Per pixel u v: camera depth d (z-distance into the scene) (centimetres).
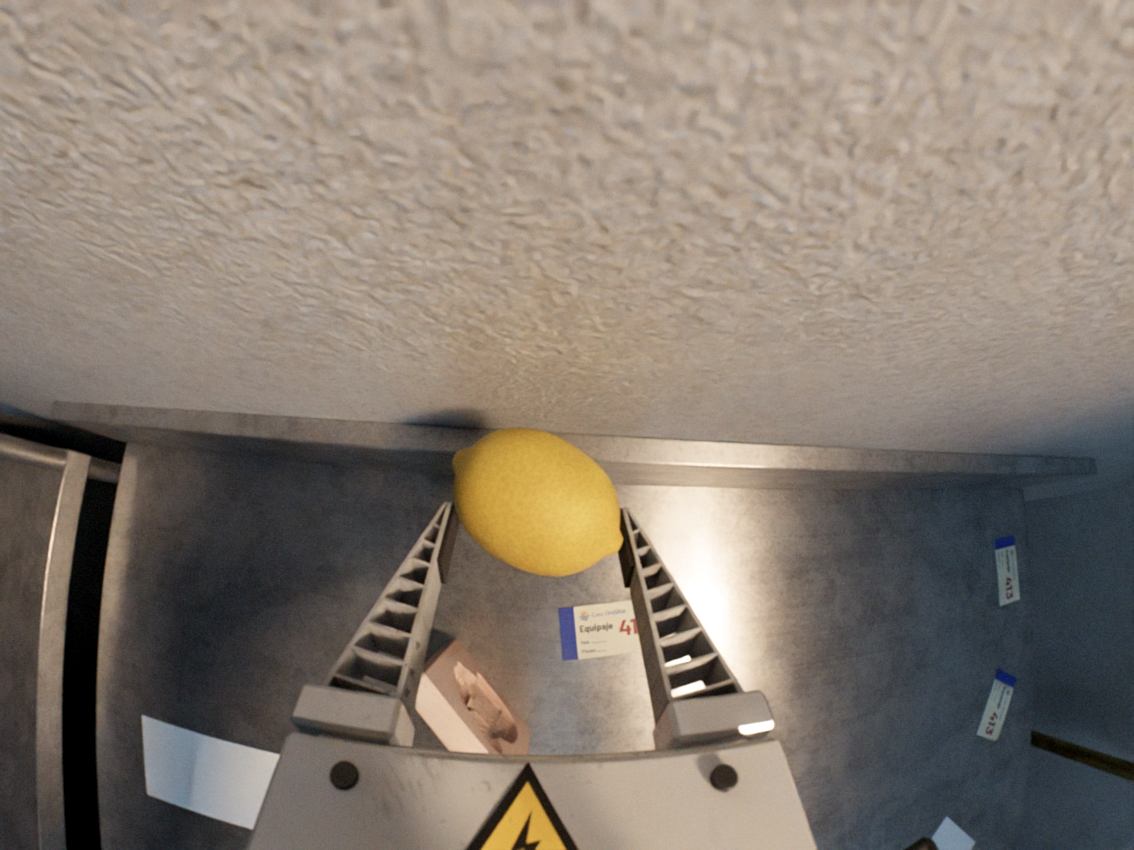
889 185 6.4
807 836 5.6
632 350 14.9
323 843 5.3
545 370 17.1
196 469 34.4
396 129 6.3
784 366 15.1
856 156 5.9
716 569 33.9
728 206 7.8
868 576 33.8
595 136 6.5
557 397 20.2
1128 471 35.1
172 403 24.6
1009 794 26.3
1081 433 19.9
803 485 33.5
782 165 6.5
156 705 27.6
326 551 33.2
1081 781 45.5
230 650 30.0
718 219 8.2
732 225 8.4
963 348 11.8
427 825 6.0
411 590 13.1
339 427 26.0
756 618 32.8
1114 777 39.4
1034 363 11.8
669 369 16.3
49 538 26.6
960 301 9.3
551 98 5.8
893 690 30.7
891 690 30.7
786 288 10.3
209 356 16.3
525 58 5.1
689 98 5.6
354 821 5.8
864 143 5.6
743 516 35.2
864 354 13.4
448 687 23.4
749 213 7.9
